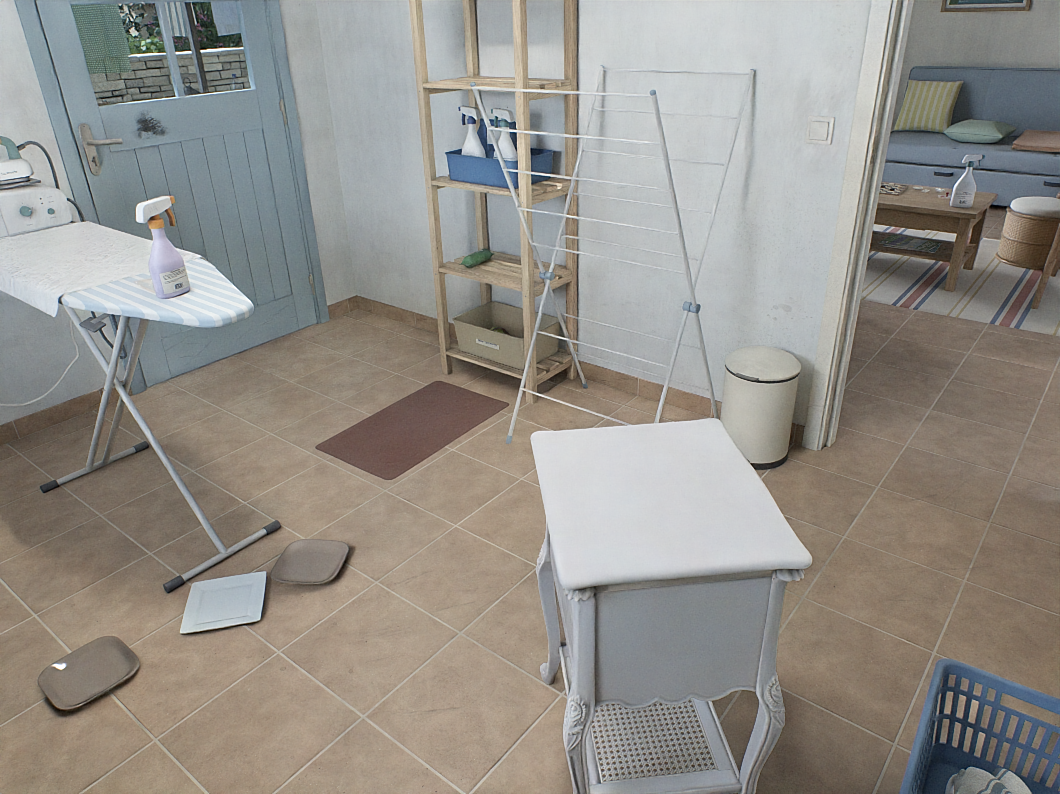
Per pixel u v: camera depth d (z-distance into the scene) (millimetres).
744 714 1761
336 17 3480
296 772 1663
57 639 2041
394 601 2131
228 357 3673
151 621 2089
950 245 4397
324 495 2606
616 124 2789
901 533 2331
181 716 1803
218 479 2715
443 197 3483
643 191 2823
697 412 3033
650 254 2906
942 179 5791
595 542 1228
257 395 3302
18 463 2854
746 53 2408
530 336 3007
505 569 2237
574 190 2978
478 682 1867
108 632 2057
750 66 2415
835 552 2261
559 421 3016
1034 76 5818
